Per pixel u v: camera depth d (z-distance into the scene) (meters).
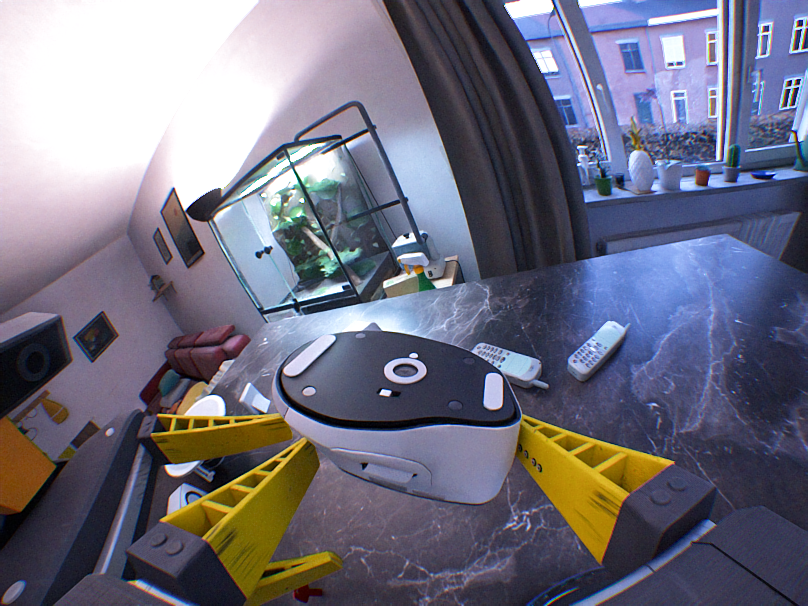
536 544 0.165
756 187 0.302
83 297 1.542
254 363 0.790
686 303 0.281
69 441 1.018
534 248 0.799
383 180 1.108
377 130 0.970
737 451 0.089
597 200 0.726
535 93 0.507
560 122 0.530
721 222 0.501
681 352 0.232
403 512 0.270
